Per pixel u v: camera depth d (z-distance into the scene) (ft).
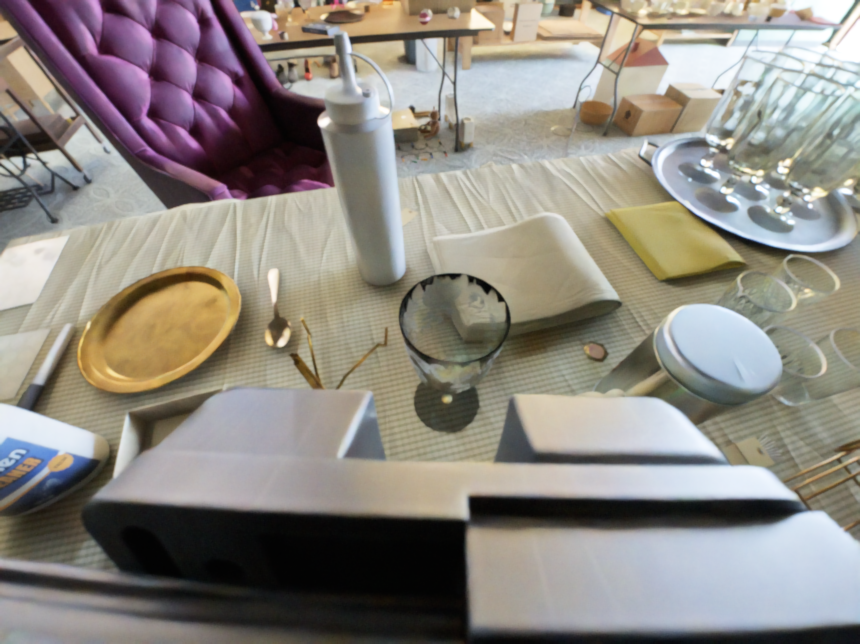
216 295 1.416
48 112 9.356
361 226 1.179
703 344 0.763
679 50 12.820
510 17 14.820
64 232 1.684
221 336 1.259
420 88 9.998
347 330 1.336
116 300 1.358
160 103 3.878
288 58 10.446
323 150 4.942
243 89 4.559
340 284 1.476
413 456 1.061
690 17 6.547
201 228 1.695
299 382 1.205
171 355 1.245
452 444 1.086
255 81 4.679
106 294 1.436
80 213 6.475
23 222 6.331
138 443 1.039
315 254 1.586
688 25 6.296
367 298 1.430
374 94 0.896
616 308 1.384
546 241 1.499
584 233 1.692
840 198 1.853
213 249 1.604
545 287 1.383
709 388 0.717
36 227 6.235
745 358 0.738
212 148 4.434
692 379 0.735
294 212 1.771
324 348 1.289
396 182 1.127
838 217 1.794
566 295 1.337
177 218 1.742
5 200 6.229
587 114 8.489
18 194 6.369
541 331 1.343
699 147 2.209
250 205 1.806
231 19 4.131
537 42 10.834
